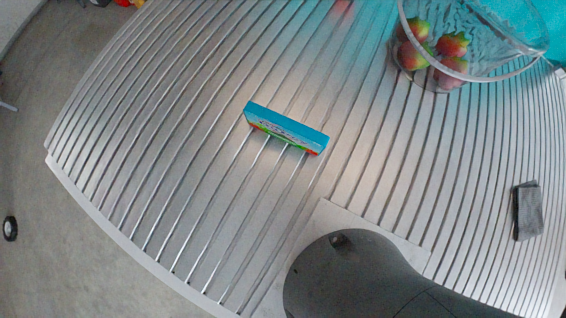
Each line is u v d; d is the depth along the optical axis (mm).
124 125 433
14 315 922
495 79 255
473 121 415
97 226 1164
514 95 434
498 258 329
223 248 368
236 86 445
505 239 339
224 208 386
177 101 451
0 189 1234
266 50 476
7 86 1568
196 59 467
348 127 418
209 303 344
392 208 376
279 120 342
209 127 425
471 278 325
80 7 1775
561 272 882
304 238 356
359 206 380
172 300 1054
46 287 1027
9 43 1732
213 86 447
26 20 1820
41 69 1561
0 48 1634
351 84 441
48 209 1190
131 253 368
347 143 410
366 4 508
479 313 100
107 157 416
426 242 356
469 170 392
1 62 1723
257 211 384
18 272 1039
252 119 379
